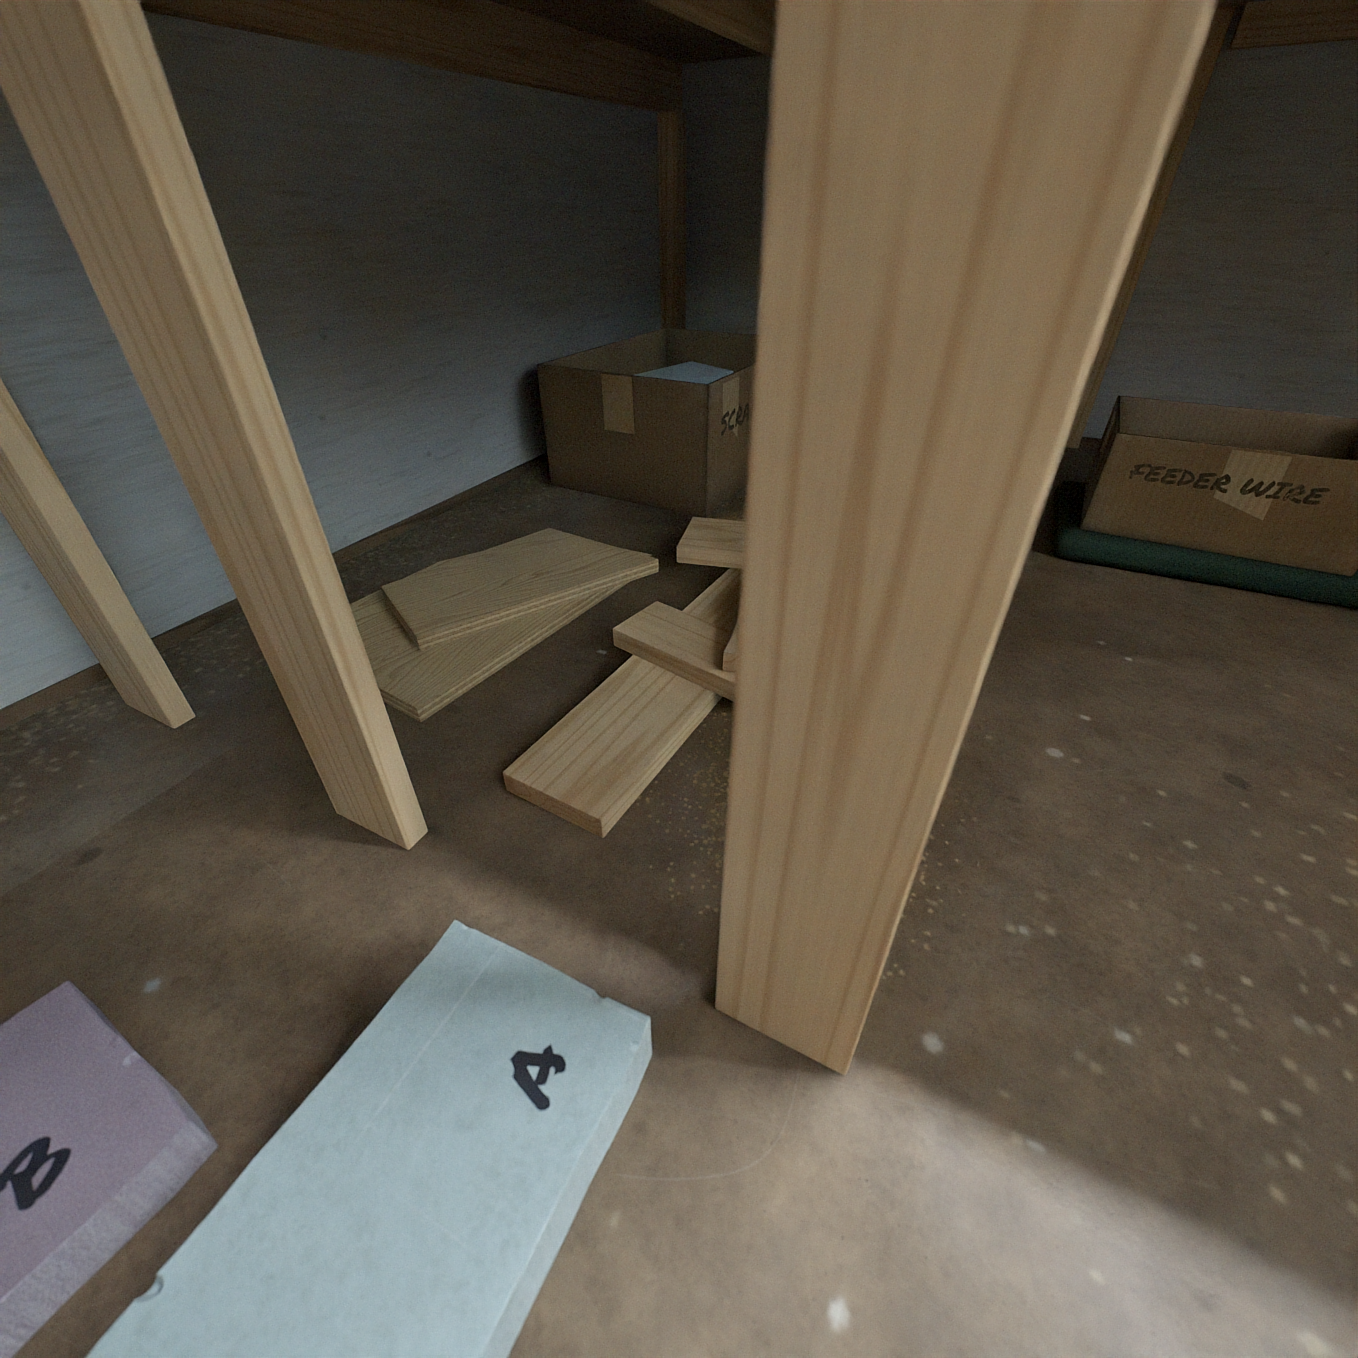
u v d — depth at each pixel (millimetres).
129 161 221
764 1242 268
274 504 290
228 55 553
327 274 676
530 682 582
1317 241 873
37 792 478
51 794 477
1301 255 886
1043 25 107
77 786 483
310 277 662
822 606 185
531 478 1015
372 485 792
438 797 470
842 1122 302
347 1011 346
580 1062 289
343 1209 247
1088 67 107
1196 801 460
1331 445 745
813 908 260
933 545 161
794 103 128
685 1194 281
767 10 618
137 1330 221
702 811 457
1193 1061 322
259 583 334
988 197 122
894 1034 334
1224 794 465
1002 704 550
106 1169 265
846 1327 247
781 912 271
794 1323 248
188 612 643
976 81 114
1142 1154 291
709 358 1123
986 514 151
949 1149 293
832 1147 294
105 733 531
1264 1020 337
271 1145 264
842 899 248
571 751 481
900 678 185
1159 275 962
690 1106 308
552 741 490
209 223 240
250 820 454
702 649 554
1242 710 541
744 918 286
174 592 627
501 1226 243
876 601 176
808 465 165
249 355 264
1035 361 132
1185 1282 256
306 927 387
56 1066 297
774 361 156
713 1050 328
